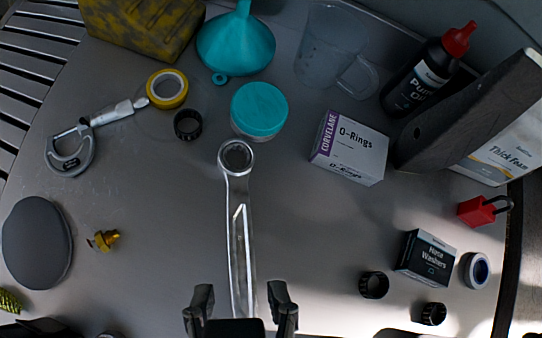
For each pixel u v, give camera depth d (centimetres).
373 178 33.7
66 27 34.9
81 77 33.1
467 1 28.5
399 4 33.3
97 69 33.9
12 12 33.9
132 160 31.6
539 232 41.3
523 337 34.3
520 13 24.7
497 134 28.4
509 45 30.5
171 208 31.1
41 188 28.4
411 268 31.2
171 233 30.4
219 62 35.5
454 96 25.2
